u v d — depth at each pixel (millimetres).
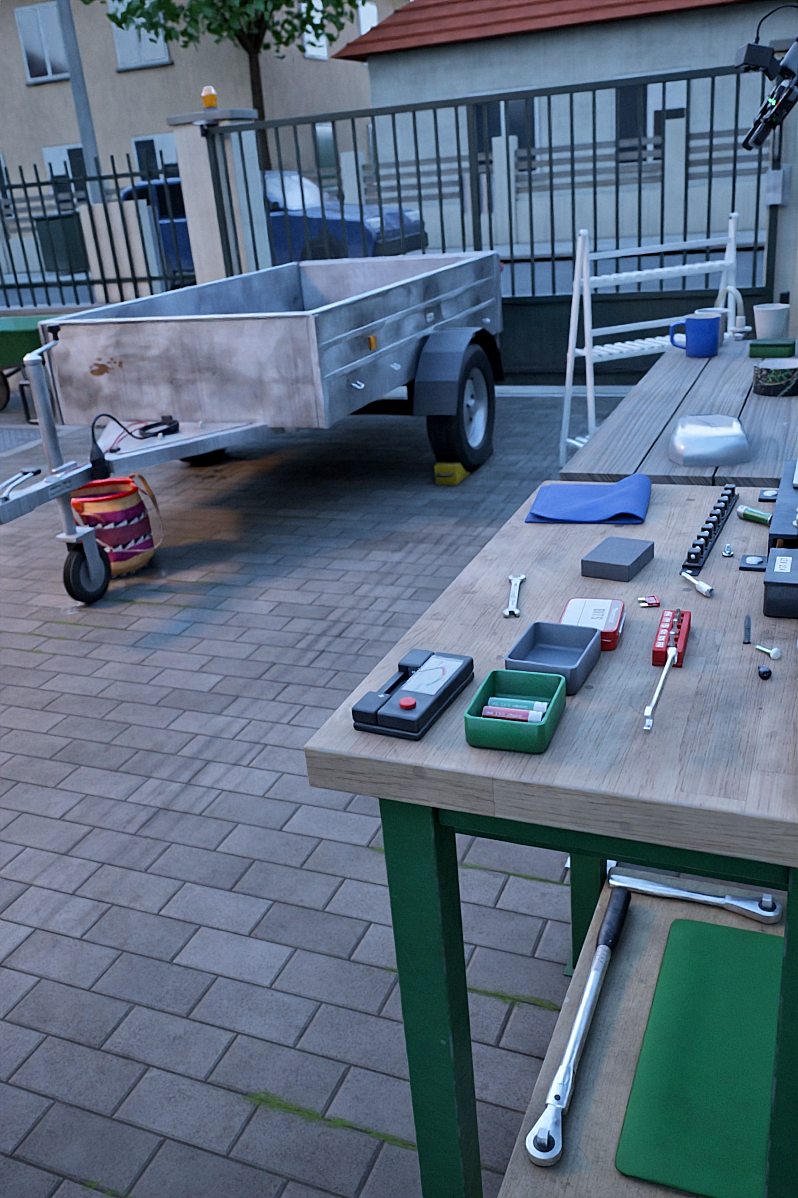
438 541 3678
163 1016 1666
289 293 5429
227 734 2508
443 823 860
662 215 5178
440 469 4309
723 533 1196
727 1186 1098
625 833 739
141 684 2805
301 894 1922
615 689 870
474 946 1755
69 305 7005
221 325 3510
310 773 835
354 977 1711
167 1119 1480
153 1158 1422
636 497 1293
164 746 2480
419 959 920
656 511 1289
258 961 1766
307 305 5567
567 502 1333
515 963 1709
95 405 3853
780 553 1023
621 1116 1204
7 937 1879
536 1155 1149
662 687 810
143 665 2918
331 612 3159
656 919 1507
